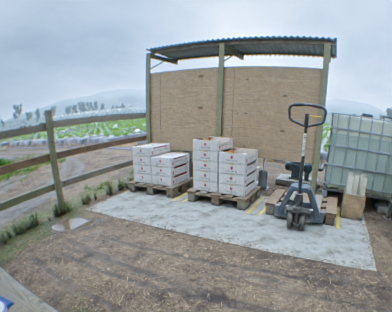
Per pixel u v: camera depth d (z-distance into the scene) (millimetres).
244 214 2845
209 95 3232
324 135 12149
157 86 3393
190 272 1793
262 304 1531
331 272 1884
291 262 1998
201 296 1565
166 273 1754
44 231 2142
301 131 3069
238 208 2960
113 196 3207
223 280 1735
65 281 1518
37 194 2250
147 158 3179
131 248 2026
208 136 3466
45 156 2261
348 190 2804
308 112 2952
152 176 3261
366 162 2952
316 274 1859
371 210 3251
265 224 2629
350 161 3034
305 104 2018
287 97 2956
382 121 2742
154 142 3767
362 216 2999
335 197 3328
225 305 1505
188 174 3575
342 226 2691
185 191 3485
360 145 2921
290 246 2228
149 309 1405
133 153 3221
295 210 2371
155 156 3237
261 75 2938
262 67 2894
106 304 1388
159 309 1416
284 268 1916
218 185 3009
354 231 2588
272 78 2915
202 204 3064
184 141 3606
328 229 2600
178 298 1526
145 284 1618
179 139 3618
